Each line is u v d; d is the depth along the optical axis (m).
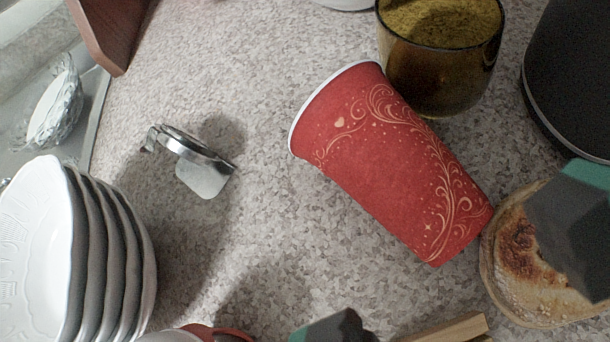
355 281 0.192
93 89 0.509
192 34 0.343
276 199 0.229
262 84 0.275
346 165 0.162
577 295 0.118
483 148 0.196
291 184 0.230
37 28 0.459
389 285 0.185
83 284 0.135
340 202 0.214
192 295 0.221
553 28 0.127
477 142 0.199
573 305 0.117
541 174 0.176
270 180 0.237
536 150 0.183
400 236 0.161
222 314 0.209
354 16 0.275
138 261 0.182
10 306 0.163
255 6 0.325
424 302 0.175
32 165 0.171
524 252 0.137
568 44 0.118
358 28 0.267
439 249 0.144
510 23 0.223
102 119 0.343
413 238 0.153
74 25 0.483
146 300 0.176
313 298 0.196
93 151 0.326
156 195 0.267
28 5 0.433
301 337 0.058
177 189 0.261
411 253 0.188
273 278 0.208
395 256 0.190
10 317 0.159
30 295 0.174
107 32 0.328
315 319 0.190
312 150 0.174
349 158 0.159
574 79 0.123
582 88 0.121
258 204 0.232
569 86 0.129
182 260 0.235
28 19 0.456
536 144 0.184
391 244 0.194
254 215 0.230
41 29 0.464
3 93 0.591
